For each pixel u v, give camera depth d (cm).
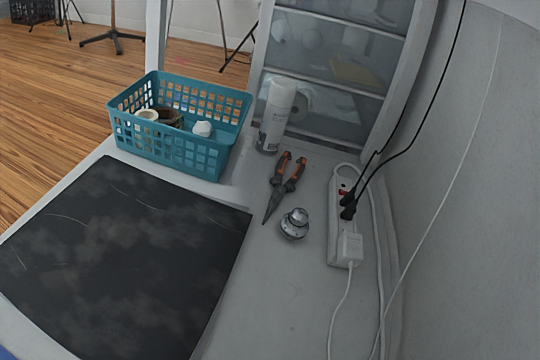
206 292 36.5
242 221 49.4
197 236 46.1
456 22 38.6
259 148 69.7
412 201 44.3
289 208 53.8
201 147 70.6
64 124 103.6
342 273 39.1
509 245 11.6
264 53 73.5
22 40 192.8
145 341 29.0
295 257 43.2
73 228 45.0
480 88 29.0
